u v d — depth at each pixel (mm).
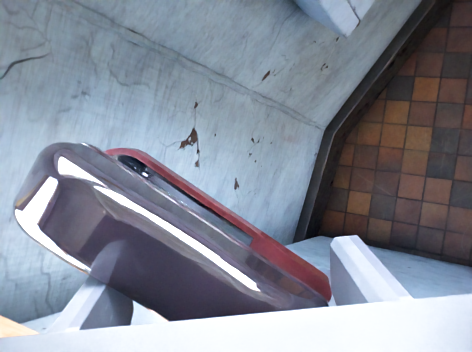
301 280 147
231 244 128
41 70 338
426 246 989
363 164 1060
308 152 941
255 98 656
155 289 118
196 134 548
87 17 358
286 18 581
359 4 526
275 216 874
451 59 980
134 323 382
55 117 361
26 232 119
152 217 117
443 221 976
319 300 129
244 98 629
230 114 608
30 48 325
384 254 947
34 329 342
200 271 116
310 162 971
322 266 731
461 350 64
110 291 123
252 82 625
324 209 1089
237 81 594
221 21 489
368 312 75
